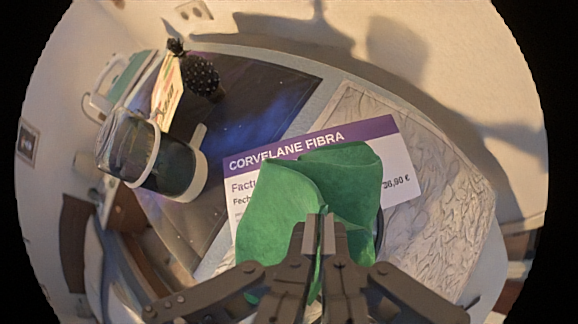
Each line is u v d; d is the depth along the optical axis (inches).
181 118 10.59
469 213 5.07
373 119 7.54
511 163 3.99
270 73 9.75
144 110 12.63
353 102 8.06
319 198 4.63
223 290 2.27
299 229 3.97
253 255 6.81
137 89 14.93
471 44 2.77
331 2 6.66
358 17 6.73
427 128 6.79
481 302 2.63
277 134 8.50
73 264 22.95
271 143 8.36
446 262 4.90
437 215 5.72
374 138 7.31
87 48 14.06
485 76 3.24
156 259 47.03
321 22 8.58
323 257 3.00
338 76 8.70
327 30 8.99
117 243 33.57
